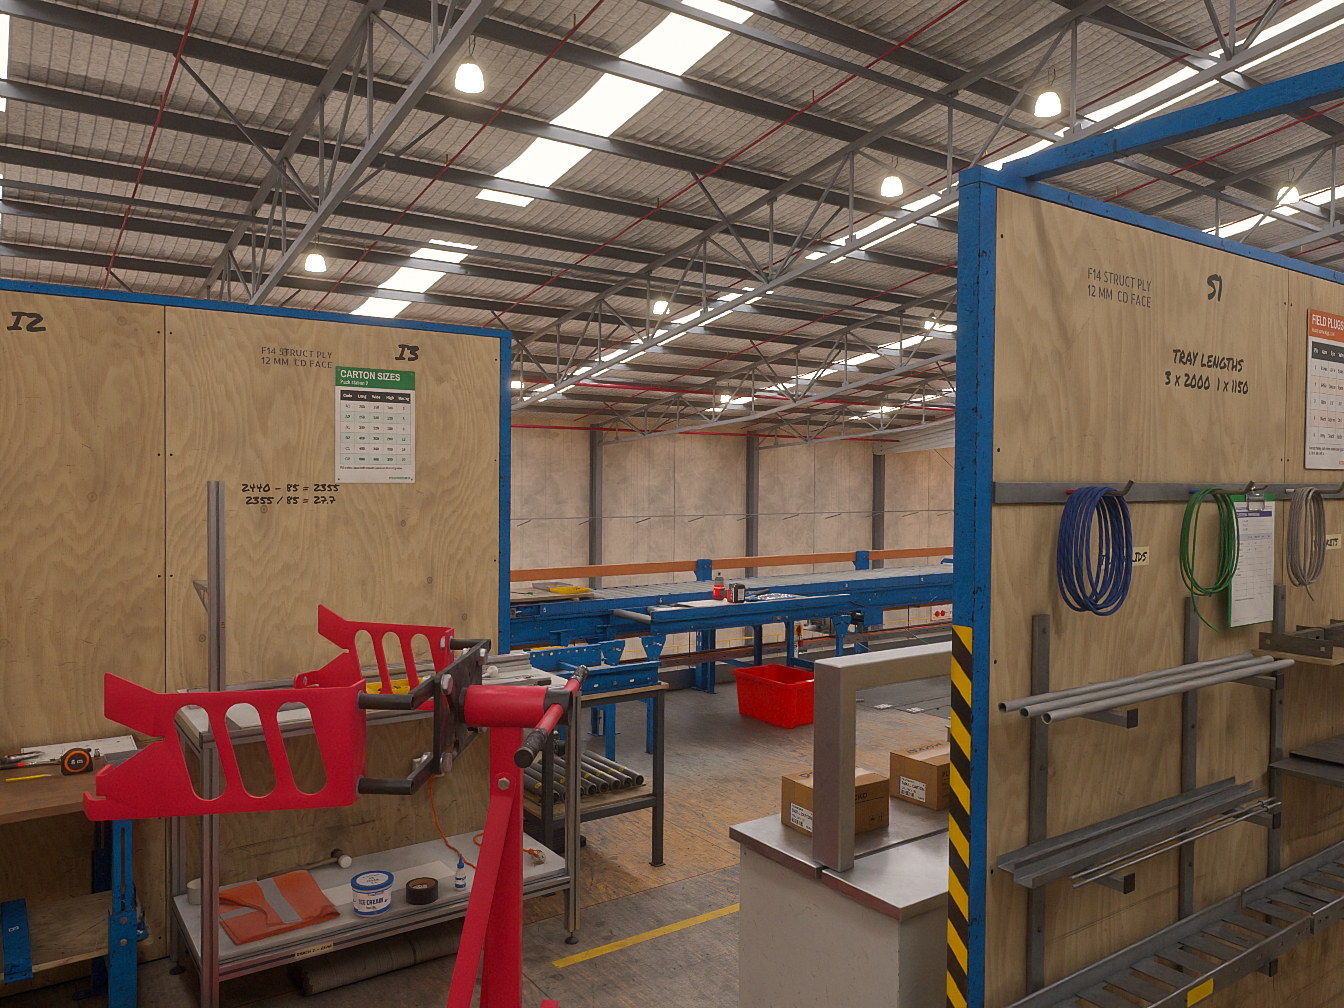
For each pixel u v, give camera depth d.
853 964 2.131
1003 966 1.886
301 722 2.849
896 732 6.240
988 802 1.848
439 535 3.774
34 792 2.585
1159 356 2.162
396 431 3.664
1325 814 2.712
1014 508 1.874
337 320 3.532
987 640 1.834
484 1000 2.529
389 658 3.671
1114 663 2.085
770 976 2.355
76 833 3.100
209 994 2.733
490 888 2.160
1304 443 2.586
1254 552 2.352
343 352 3.548
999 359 1.837
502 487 3.921
